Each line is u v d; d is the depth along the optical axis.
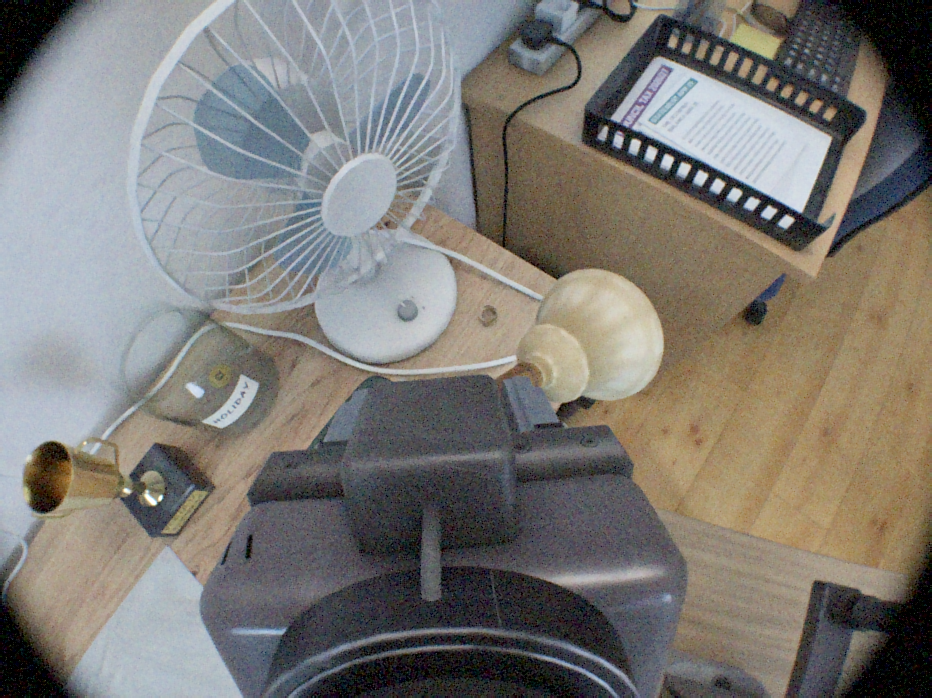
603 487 0.098
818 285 1.292
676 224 0.654
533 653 0.062
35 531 0.490
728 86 0.646
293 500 0.103
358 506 0.080
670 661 0.447
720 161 0.596
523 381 0.169
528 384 0.167
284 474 0.113
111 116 0.338
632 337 0.240
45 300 0.375
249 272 0.581
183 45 0.178
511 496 0.081
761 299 0.886
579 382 0.226
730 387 1.224
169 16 0.326
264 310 0.344
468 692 0.061
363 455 0.080
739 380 1.228
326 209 0.266
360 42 0.507
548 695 0.065
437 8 0.261
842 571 0.481
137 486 0.407
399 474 0.078
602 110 0.645
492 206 0.955
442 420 0.089
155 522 0.421
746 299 0.679
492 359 0.485
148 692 0.403
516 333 0.492
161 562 0.447
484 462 0.078
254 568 0.083
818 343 1.235
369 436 0.085
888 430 1.131
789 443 1.157
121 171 0.373
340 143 0.281
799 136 0.599
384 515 0.081
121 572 0.448
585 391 0.235
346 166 0.256
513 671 0.063
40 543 0.467
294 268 0.549
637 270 0.810
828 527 1.074
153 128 0.375
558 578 0.078
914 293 1.247
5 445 0.404
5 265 0.326
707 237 0.633
